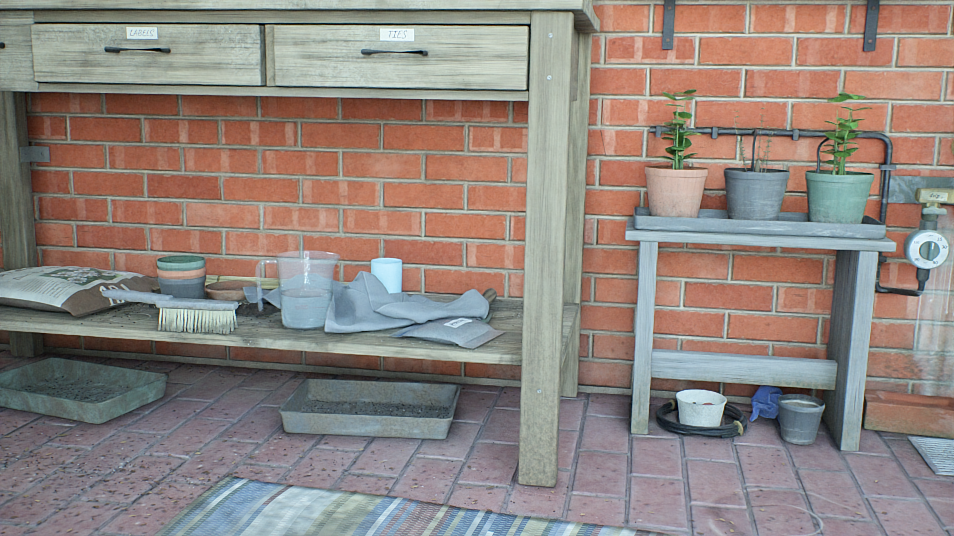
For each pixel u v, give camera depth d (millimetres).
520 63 1550
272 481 1701
